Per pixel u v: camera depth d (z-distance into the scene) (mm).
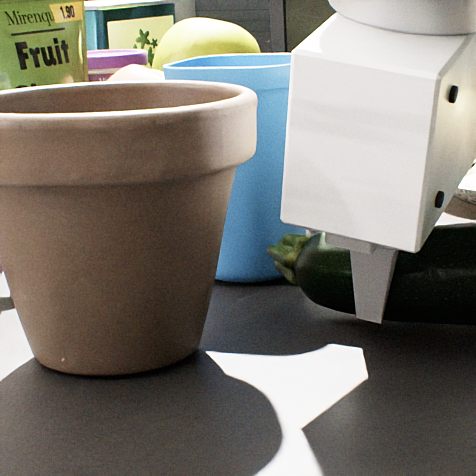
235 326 525
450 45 430
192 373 470
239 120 451
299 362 476
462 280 487
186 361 484
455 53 424
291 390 447
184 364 480
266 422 418
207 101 509
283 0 3820
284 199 445
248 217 570
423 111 411
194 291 468
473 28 440
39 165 426
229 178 466
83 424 425
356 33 436
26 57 785
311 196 441
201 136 436
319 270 513
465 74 443
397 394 438
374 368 465
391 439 399
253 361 480
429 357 474
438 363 467
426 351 481
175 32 996
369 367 467
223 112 441
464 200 713
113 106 526
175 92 519
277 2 3829
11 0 785
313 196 440
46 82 795
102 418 429
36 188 435
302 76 423
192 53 979
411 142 418
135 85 524
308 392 444
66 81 809
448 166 452
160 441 407
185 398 444
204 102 510
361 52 420
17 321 547
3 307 570
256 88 550
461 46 431
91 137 422
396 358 475
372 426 410
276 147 562
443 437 399
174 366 479
